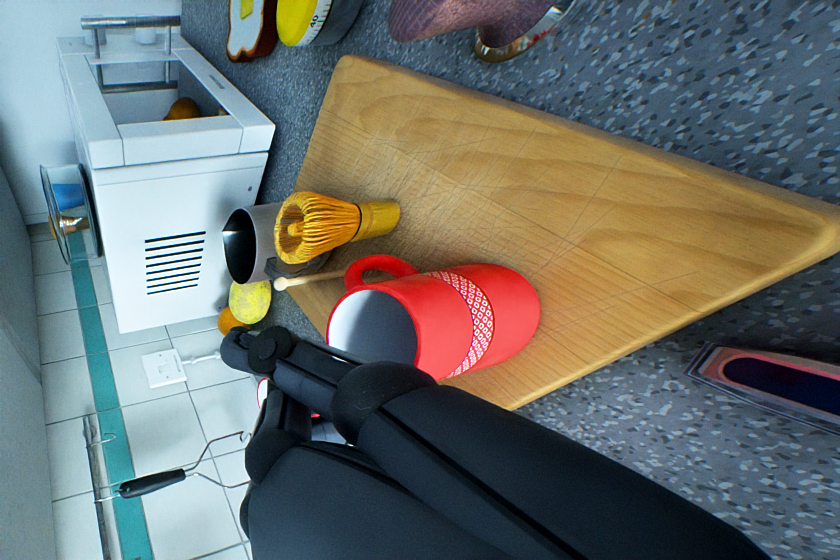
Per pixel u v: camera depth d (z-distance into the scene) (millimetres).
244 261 387
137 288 563
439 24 163
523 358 202
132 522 506
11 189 783
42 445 543
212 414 611
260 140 402
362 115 271
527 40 176
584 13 162
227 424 601
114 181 396
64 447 569
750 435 144
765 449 142
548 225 178
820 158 119
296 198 257
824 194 119
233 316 575
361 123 274
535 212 182
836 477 128
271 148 433
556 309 182
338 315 239
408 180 246
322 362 68
